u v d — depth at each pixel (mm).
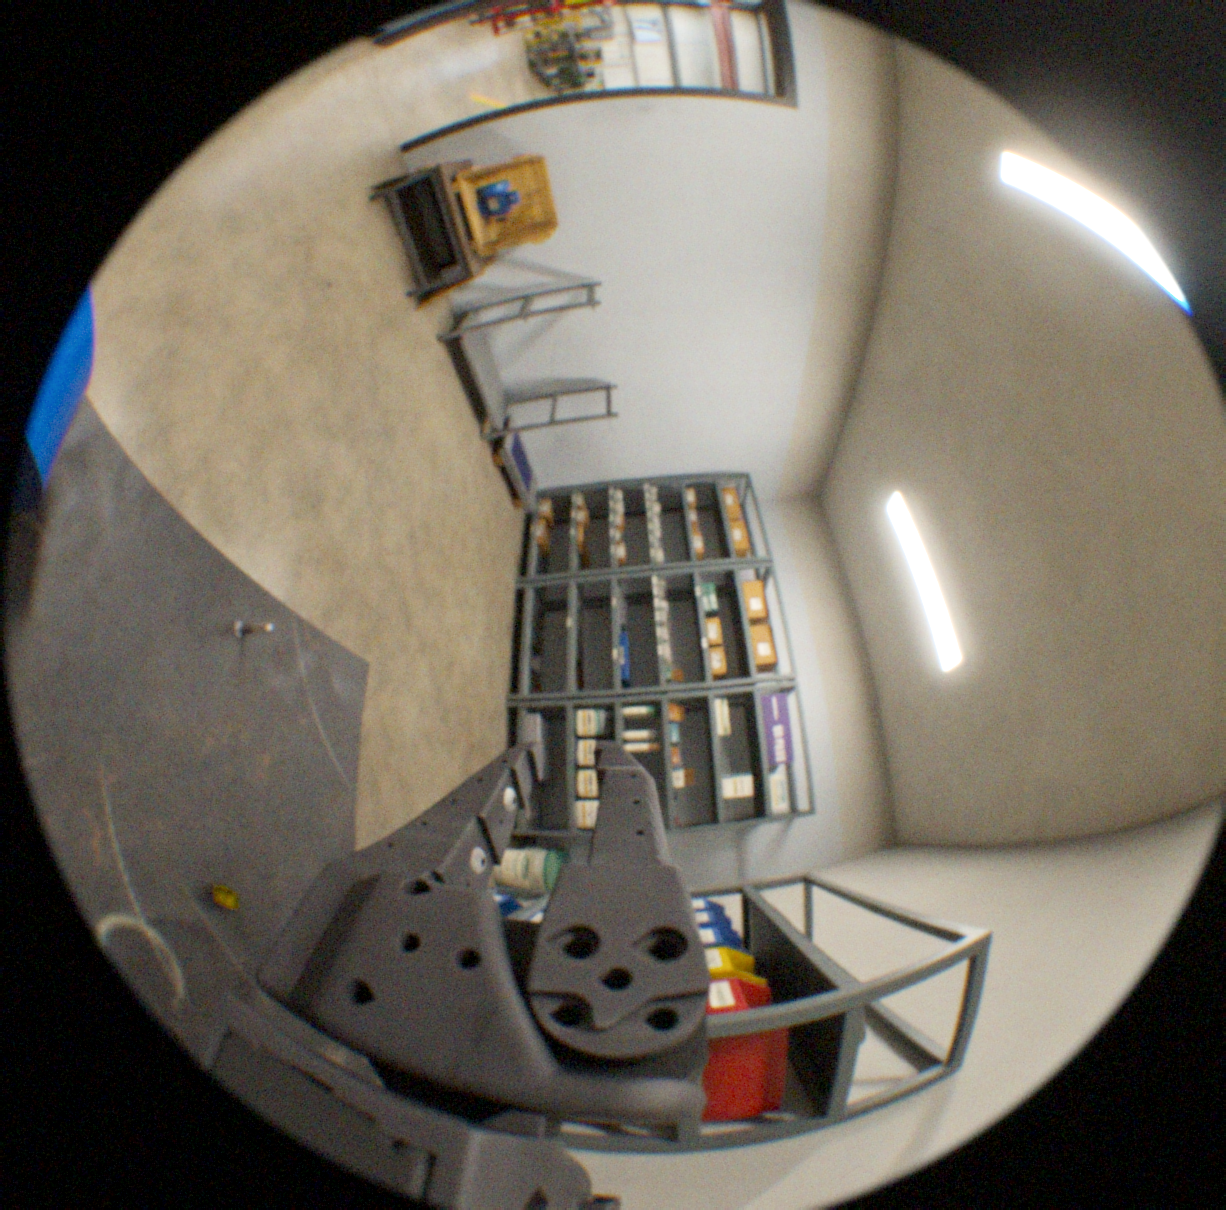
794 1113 224
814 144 1058
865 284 1954
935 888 1210
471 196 1208
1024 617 1371
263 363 775
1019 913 577
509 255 1869
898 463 2440
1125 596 687
